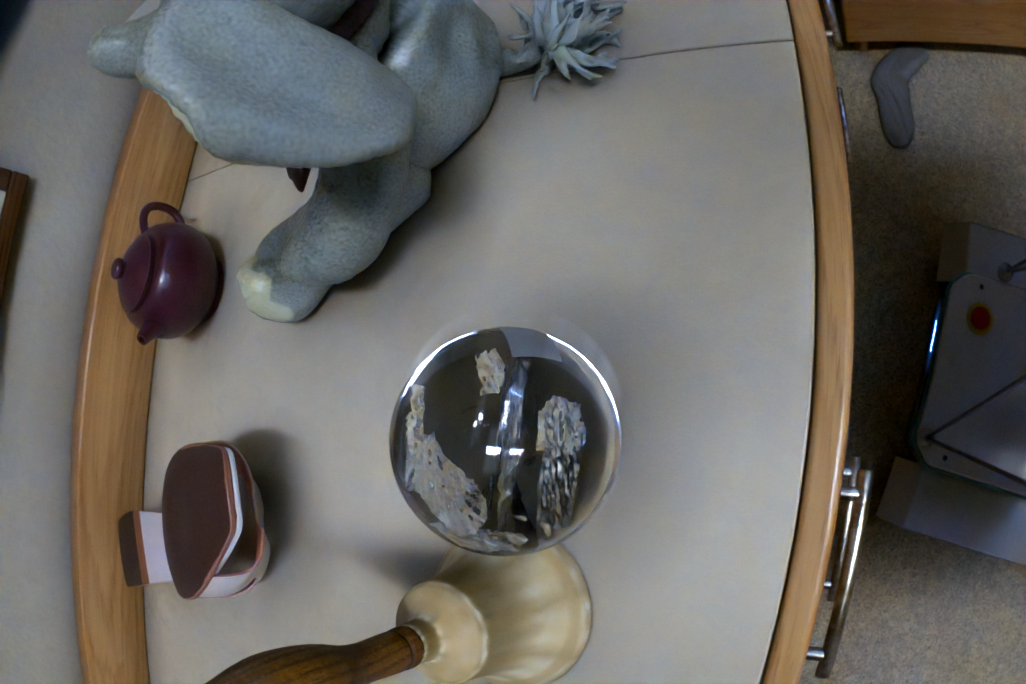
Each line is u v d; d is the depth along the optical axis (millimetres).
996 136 757
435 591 209
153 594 447
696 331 223
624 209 249
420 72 251
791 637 180
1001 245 646
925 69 851
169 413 452
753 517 199
